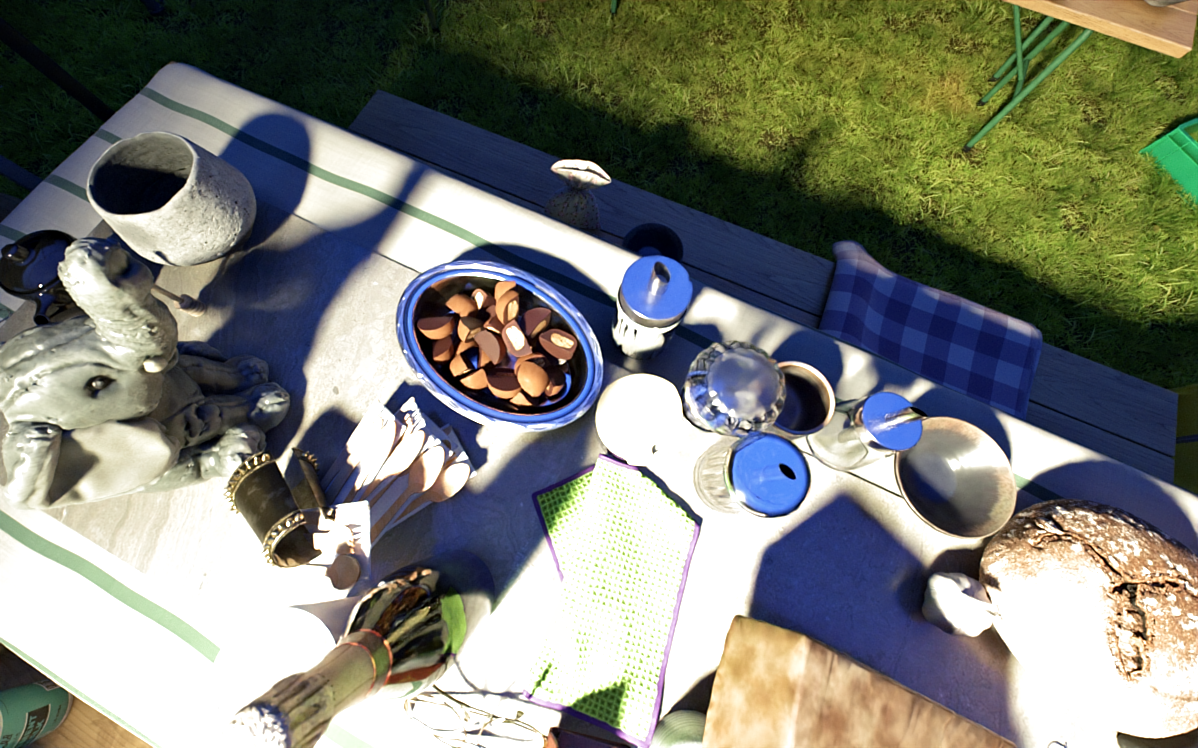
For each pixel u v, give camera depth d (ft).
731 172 5.116
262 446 1.639
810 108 5.374
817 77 5.549
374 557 1.592
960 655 1.507
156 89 2.226
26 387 1.065
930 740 1.123
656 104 5.323
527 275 1.742
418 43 5.670
